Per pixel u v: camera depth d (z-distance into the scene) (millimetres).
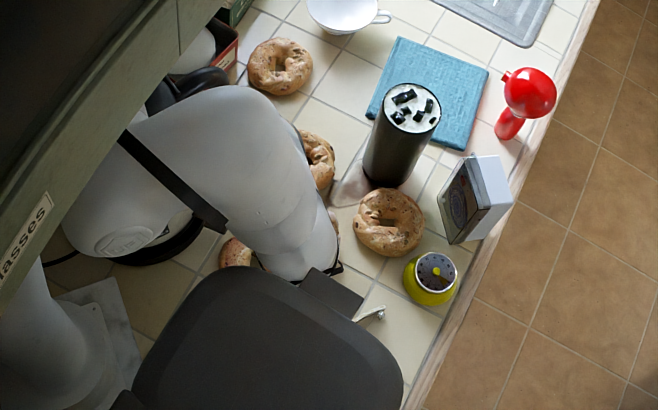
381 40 1039
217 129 434
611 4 2380
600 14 2351
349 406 547
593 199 2108
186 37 378
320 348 556
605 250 2067
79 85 301
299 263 665
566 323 1973
